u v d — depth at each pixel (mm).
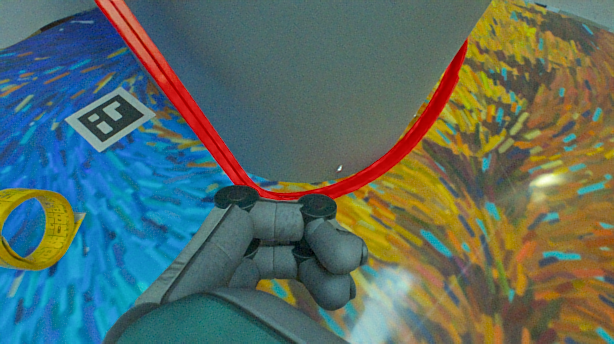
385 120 203
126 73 336
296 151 214
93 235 234
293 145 207
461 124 318
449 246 243
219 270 72
